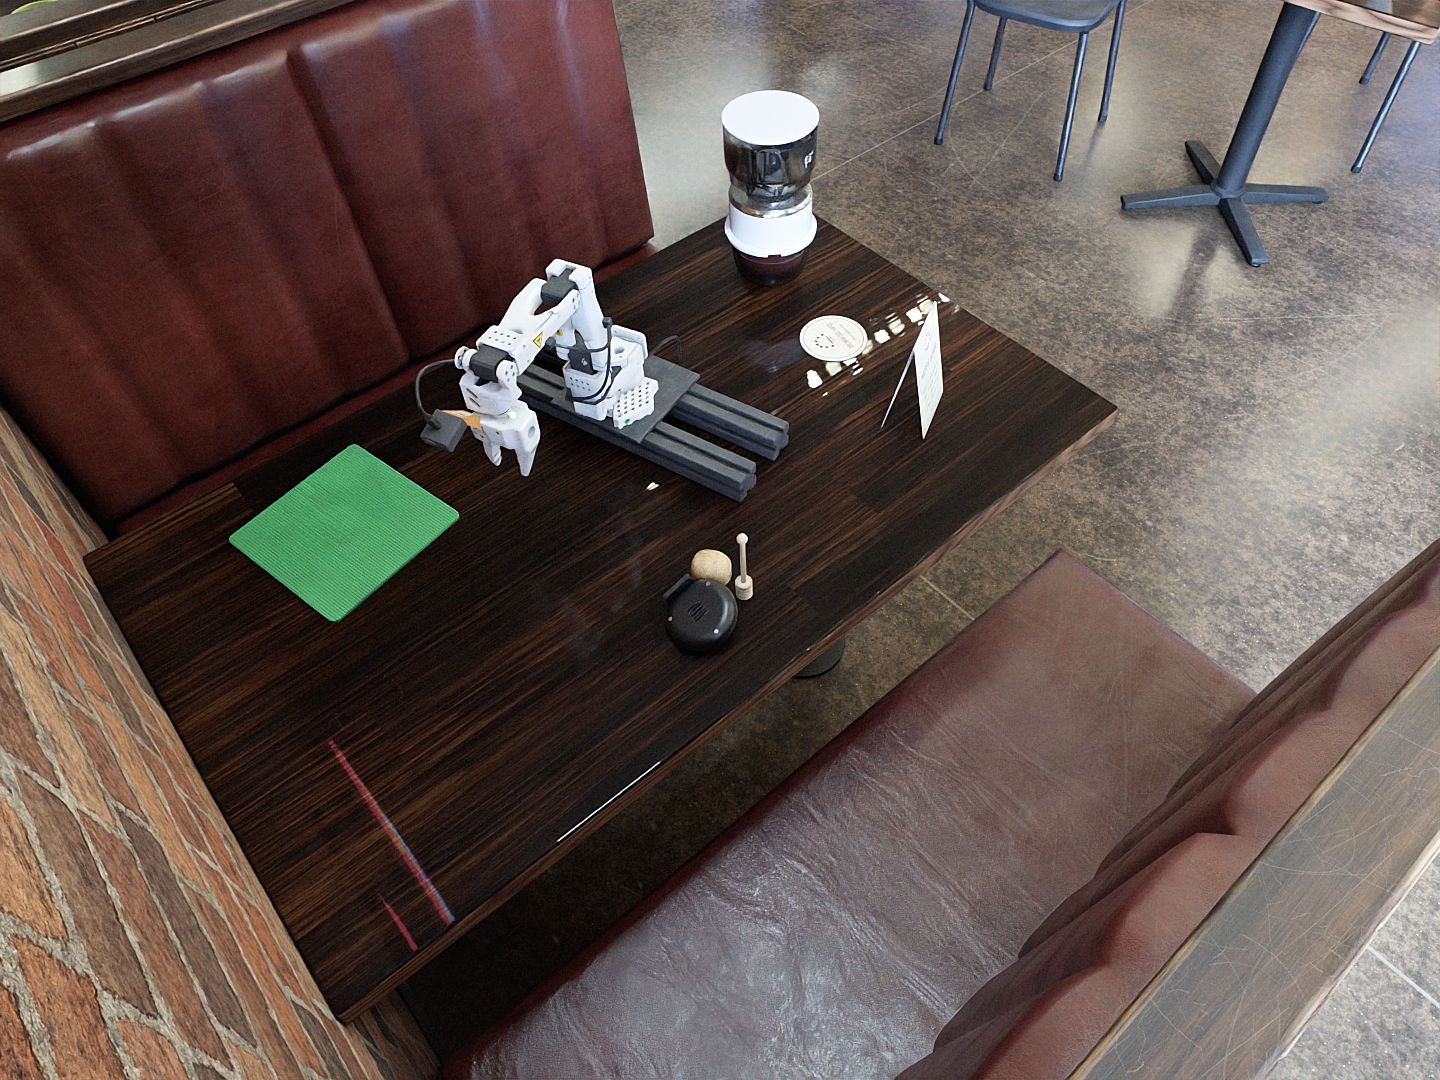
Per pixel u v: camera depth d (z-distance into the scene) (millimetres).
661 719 1132
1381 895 658
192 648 1208
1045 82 3449
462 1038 1635
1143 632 1539
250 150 1552
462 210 1833
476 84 1732
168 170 1493
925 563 1269
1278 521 2244
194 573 1278
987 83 3406
